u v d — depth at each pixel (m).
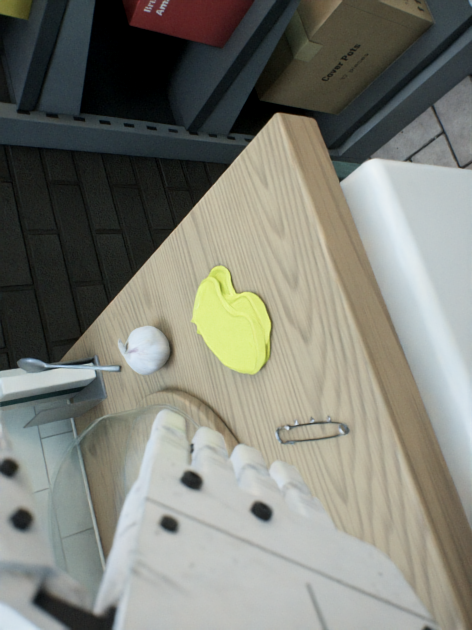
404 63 1.115
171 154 1.109
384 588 0.129
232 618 0.088
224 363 0.422
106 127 0.968
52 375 0.657
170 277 0.500
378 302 0.336
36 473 0.754
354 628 0.104
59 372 0.663
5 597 0.077
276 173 0.358
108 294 0.930
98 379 0.685
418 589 0.298
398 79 1.132
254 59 0.934
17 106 0.877
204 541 0.109
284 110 1.329
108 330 0.648
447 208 0.398
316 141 0.363
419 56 1.085
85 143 0.988
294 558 0.122
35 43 0.763
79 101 0.907
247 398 0.416
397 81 1.134
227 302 0.413
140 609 0.079
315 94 1.169
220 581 0.097
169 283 0.503
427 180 0.397
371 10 0.963
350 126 1.254
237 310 0.403
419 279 0.351
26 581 0.083
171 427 0.210
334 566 0.128
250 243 0.391
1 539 0.084
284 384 0.376
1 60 0.928
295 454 0.375
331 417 0.340
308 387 0.355
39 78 0.828
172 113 1.109
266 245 0.376
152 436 0.198
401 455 0.299
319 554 0.131
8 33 0.873
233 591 0.096
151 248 1.016
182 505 0.121
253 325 0.389
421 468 0.302
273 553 0.118
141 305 0.561
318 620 0.100
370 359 0.313
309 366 0.352
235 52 0.912
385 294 0.371
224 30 0.900
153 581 0.087
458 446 0.337
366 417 0.316
